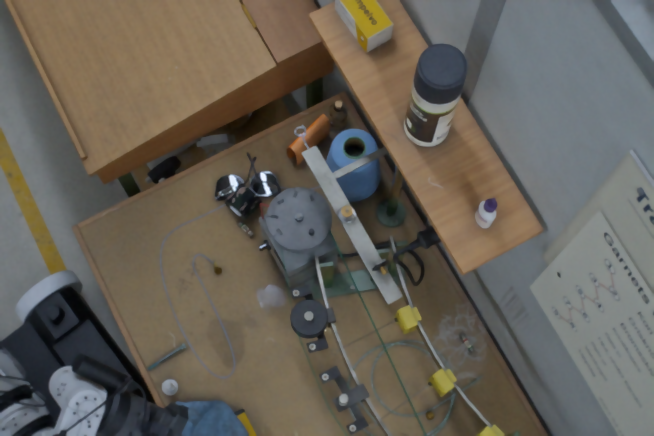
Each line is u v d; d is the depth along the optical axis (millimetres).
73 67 2033
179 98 1978
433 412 1923
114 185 2996
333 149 1901
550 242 1416
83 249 2026
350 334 1970
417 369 1948
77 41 2044
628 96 996
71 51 2042
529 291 1618
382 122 1436
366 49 1458
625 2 933
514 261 1617
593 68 1039
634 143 1033
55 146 3036
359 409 1734
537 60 1161
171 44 2007
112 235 2034
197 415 1896
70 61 2037
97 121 1998
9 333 2864
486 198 1401
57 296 2678
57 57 2044
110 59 2023
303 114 2111
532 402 1939
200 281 2003
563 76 1116
